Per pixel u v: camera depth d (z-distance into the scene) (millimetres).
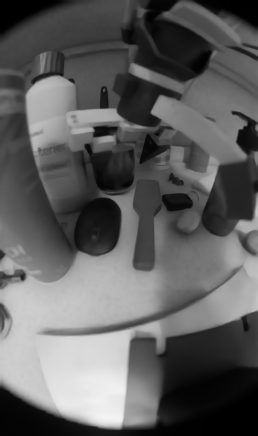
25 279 98
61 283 105
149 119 106
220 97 272
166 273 120
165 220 185
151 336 64
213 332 53
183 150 403
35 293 89
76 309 86
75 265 124
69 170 155
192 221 144
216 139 66
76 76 217
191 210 154
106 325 77
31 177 64
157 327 70
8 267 103
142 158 207
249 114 292
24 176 57
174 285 109
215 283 104
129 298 100
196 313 75
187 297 97
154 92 76
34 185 68
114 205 176
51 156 133
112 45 144
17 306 69
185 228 148
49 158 134
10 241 57
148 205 180
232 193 69
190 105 310
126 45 149
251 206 59
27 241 67
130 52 62
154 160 314
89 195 206
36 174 70
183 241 153
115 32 91
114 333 66
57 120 109
